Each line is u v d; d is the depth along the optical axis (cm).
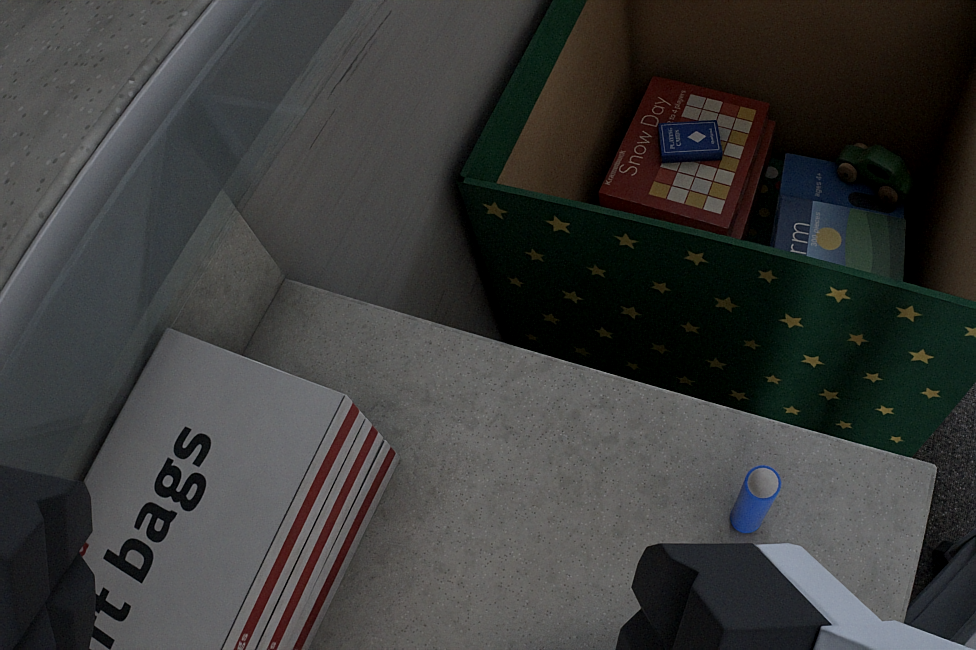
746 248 67.6
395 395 48.8
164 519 37.2
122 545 36.8
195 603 34.6
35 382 11.5
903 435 84.3
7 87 13.2
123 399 42.5
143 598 35.1
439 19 69.6
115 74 12.4
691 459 43.0
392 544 43.9
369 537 44.4
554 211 75.2
